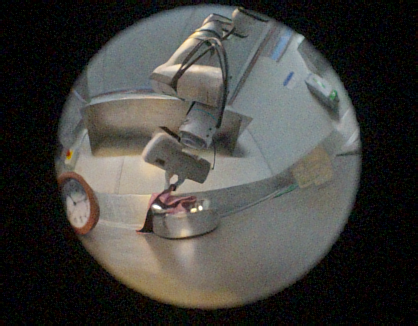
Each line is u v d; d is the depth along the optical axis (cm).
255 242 7.2
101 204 24.0
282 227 7.6
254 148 96.2
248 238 9.0
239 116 62.4
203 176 29.0
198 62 18.9
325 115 30.7
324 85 17.7
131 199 33.7
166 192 22.9
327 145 32.5
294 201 15.4
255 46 68.9
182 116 53.5
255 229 11.4
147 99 37.8
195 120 22.3
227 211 47.2
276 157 79.9
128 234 13.9
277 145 78.6
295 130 59.7
